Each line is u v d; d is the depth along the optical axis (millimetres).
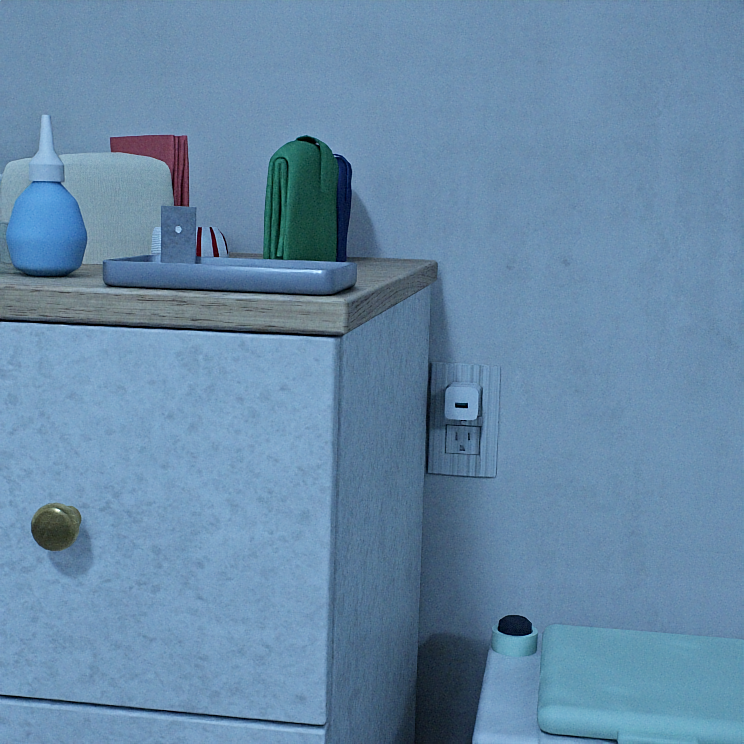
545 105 1195
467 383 1229
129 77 1255
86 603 776
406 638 1161
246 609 760
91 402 758
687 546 1231
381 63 1214
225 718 778
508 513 1255
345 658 816
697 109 1174
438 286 1235
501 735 963
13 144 1284
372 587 923
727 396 1205
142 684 778
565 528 1248
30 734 794
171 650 772
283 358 735
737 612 1232
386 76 1215
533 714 1002
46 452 767
